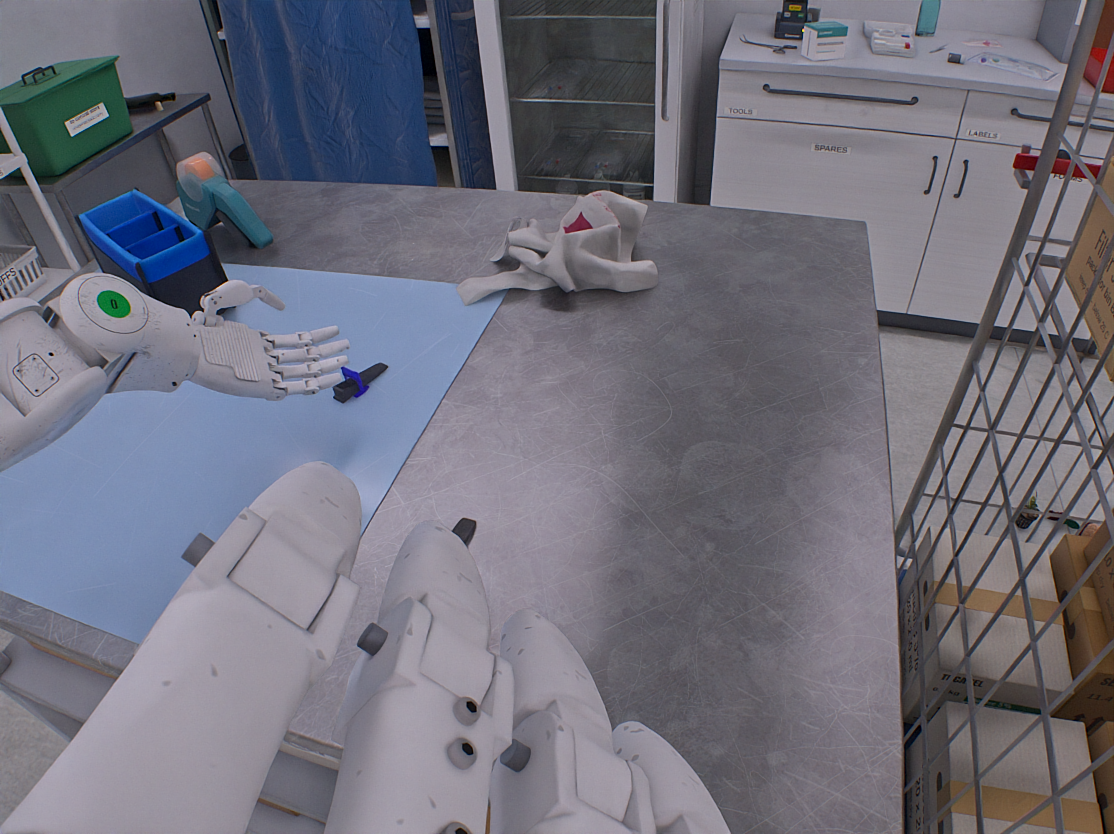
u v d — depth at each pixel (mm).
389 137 2382
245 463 735
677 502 663
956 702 1030
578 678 90
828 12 2249
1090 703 1055
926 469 1239
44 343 488
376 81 2252
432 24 2074
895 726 490
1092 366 2183
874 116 1890
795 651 542
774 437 718
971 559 1219
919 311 2259
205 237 871
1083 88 1688
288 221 1167
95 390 509
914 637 1243
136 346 549
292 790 866
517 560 625
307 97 2345
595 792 72
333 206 1196
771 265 964
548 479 695
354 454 735
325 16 2134
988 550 1230
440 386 809
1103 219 763
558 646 97
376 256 1050
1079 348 2221
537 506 670
